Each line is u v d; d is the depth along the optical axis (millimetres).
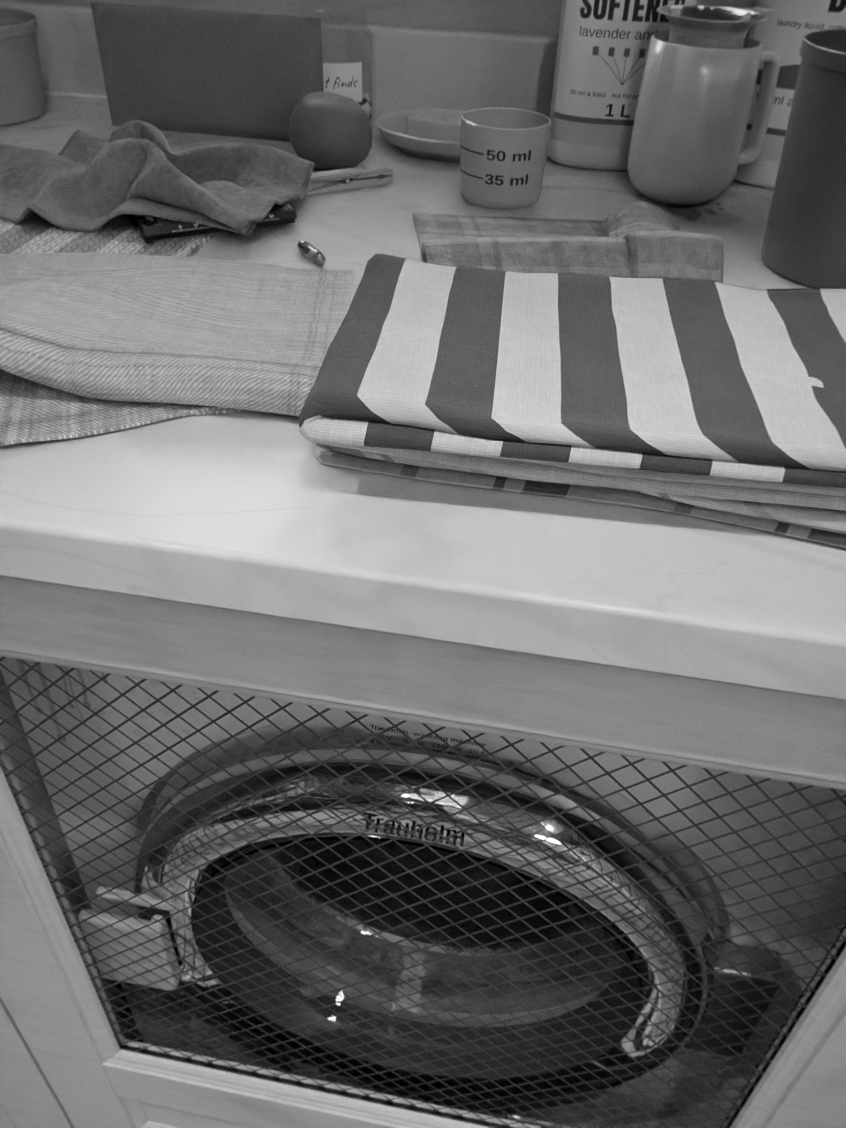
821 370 364
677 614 309
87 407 400
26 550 343
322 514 347
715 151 625
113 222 588
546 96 802
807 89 504
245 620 382
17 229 572
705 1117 835
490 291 418
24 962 638
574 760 559
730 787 549
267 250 566
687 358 369
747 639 307
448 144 713
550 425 322
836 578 327
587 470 335
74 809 699
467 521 347
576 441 320
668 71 604
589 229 608
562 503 358
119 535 333
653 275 523
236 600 340
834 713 355
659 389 347
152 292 468
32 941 615
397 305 403
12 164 637
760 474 316
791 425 327
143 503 349
